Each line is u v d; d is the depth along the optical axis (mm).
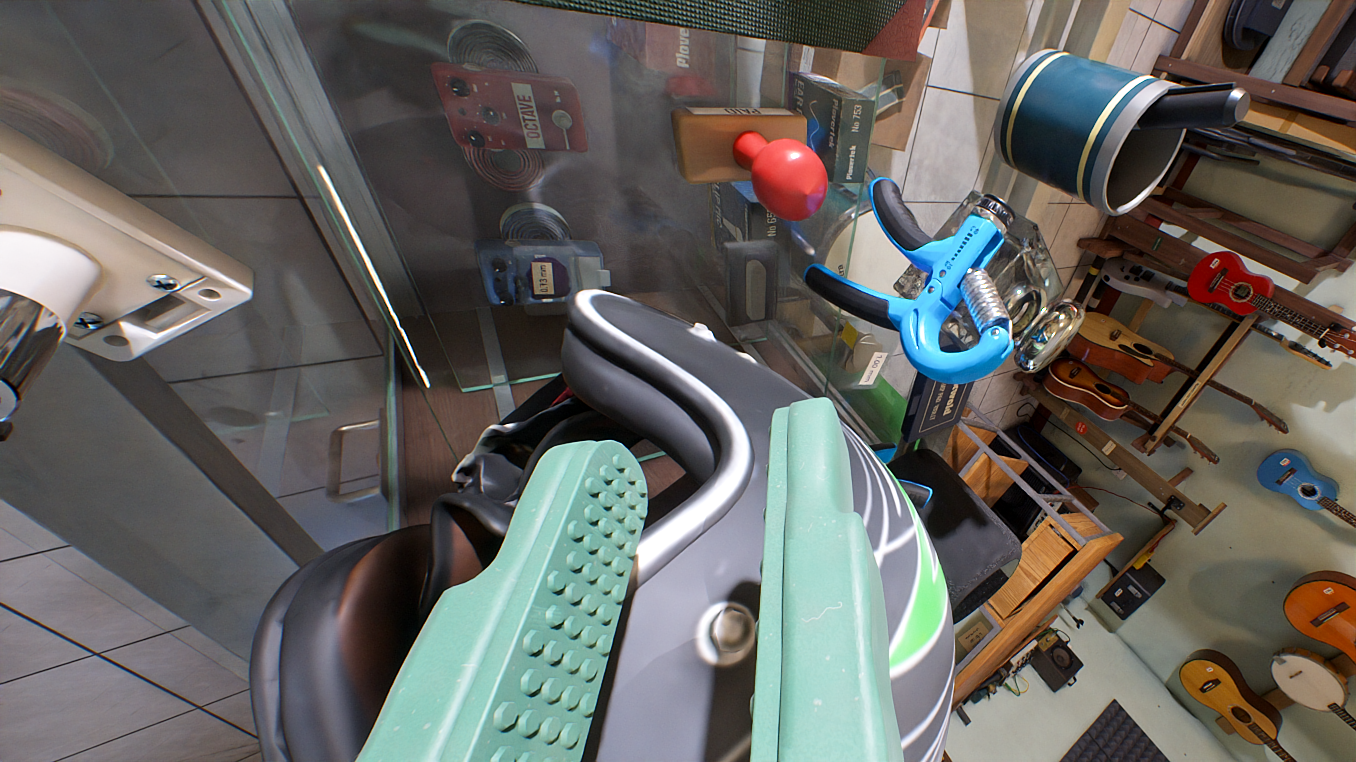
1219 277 1853
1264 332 1992
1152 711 2813
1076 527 1812
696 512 123
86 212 130
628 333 180
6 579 819
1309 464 2064
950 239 246
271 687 175
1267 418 2099
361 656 186
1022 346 317
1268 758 2568
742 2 177
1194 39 1637
